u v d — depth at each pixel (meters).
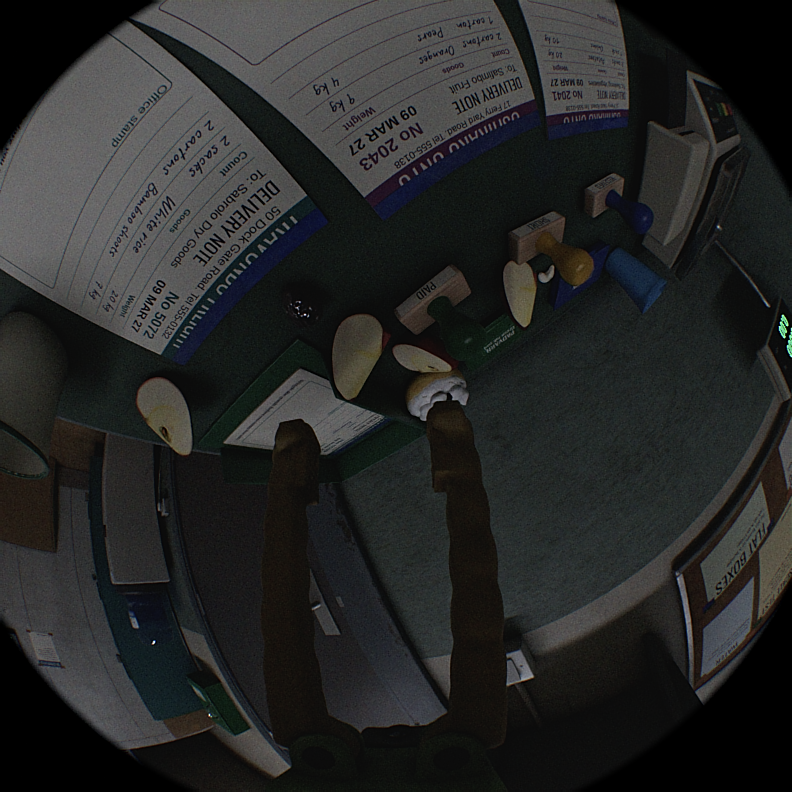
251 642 0.476
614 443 0.292
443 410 0.113
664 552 0.180
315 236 0.130
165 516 0.907
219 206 0.088
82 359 0.095
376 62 0.051
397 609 0.364
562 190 0.149
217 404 0.209
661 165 0.083
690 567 0.128
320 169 0.097
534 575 0.288
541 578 0.281
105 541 0.649
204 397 0.193
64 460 0.782
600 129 0.086
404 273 0.182
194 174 0.068
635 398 0.288
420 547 0.390
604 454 0.296
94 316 0.083
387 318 0.217
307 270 0.148
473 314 0.263
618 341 0.323
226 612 0.557
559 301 0.285
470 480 0.092
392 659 0.307
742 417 0.137
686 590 0.112
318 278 0.156
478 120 0.088
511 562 0.314
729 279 0.165
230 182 0.081
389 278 0.181
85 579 0.522
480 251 0.189
